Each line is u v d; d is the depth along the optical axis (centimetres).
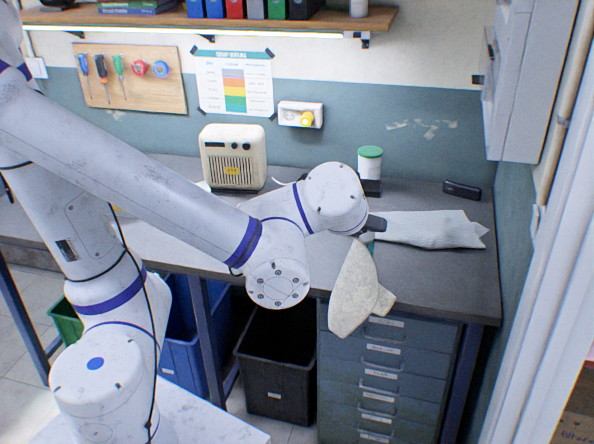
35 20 165.3
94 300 93.1
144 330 96.7
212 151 172.1
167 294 110.3
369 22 136.8
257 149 170.1
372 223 104.0
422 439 167.8
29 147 65.1
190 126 201.0
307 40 169.2
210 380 178.3
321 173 87.0
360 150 172.6
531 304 95.6
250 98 186.6
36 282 277.2
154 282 108.2
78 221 87.5
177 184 72.3
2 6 75.1
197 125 199.8
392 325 144.3
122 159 68.8
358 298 126.2
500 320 124.4
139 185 69.5
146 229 163.4
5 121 63.1
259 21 144.2
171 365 198.6
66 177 68.5
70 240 88.1
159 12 159.9
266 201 89.4
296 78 177.5
